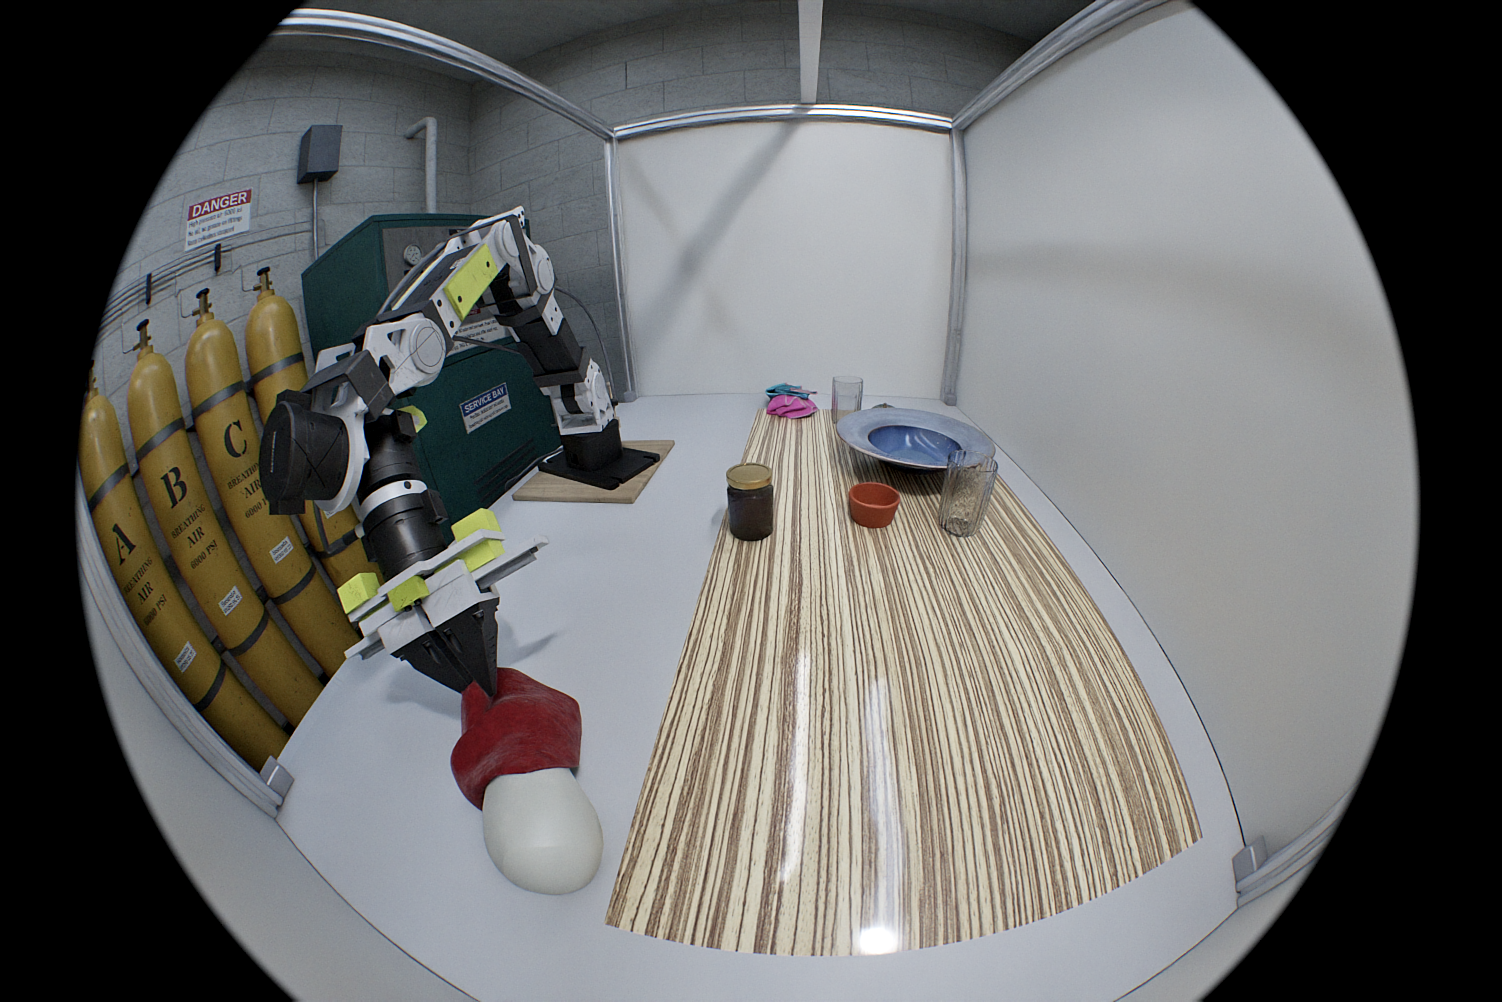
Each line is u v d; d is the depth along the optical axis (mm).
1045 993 64
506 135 1400
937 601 395
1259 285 110
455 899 138
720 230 884
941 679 311
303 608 804
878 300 931
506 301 384
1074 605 360
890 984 110
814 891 175
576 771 251
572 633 377
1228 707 156
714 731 287
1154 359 295
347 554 1031
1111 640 307
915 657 336
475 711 217
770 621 388
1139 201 234
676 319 1019
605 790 240
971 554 457
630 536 525
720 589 431
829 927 152
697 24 1048
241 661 508
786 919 160
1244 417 171
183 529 321
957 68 1026
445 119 1134
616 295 968
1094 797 181
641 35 1085
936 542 483
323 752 200
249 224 383
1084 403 452
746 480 466
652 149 773
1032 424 610
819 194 808
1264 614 139
